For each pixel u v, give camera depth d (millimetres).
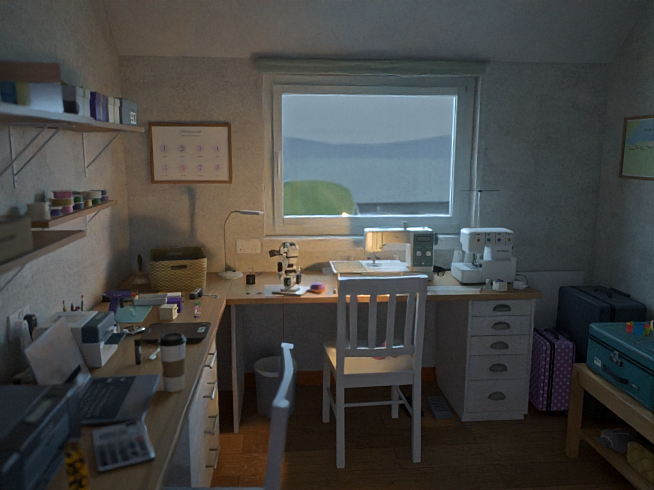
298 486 2479
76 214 2120
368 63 3190
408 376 2639
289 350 1611
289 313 3470
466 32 3121
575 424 2685
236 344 2897
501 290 2917
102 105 2066
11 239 1351
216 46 3113
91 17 2675
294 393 3150
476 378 3000
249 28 3025
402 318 3537
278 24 3013
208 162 3263
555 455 2736
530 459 2700
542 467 2633
